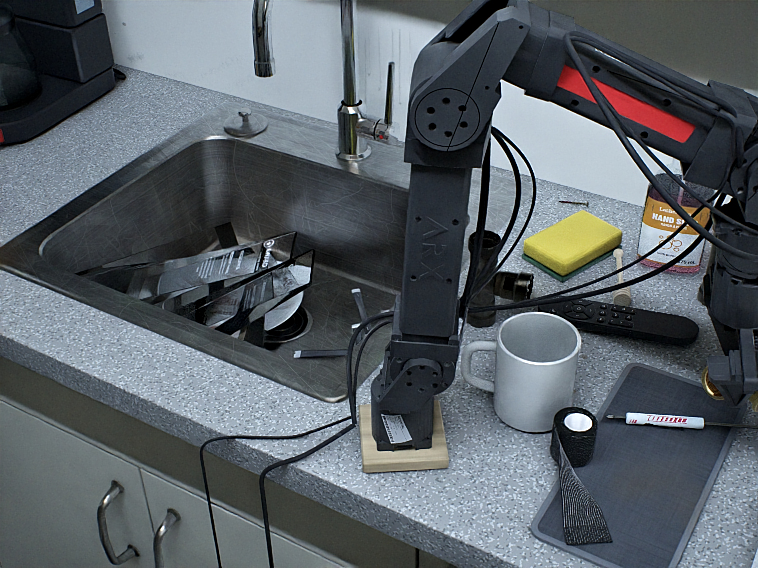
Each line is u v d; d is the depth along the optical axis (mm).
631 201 1370
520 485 973
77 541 1467
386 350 1000
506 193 1390
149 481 1257
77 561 1506
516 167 896
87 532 1433
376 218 1456
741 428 1028
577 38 723
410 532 956
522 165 1431
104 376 1109
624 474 976
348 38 1368
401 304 892
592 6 1253
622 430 1023
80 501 1391
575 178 1397
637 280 936
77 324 1182
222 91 1662
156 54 1696
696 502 946
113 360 1130
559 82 752
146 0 1642
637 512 938
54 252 1339
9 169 1472
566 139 1372
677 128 766
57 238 1339
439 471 989
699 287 1195
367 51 1467
